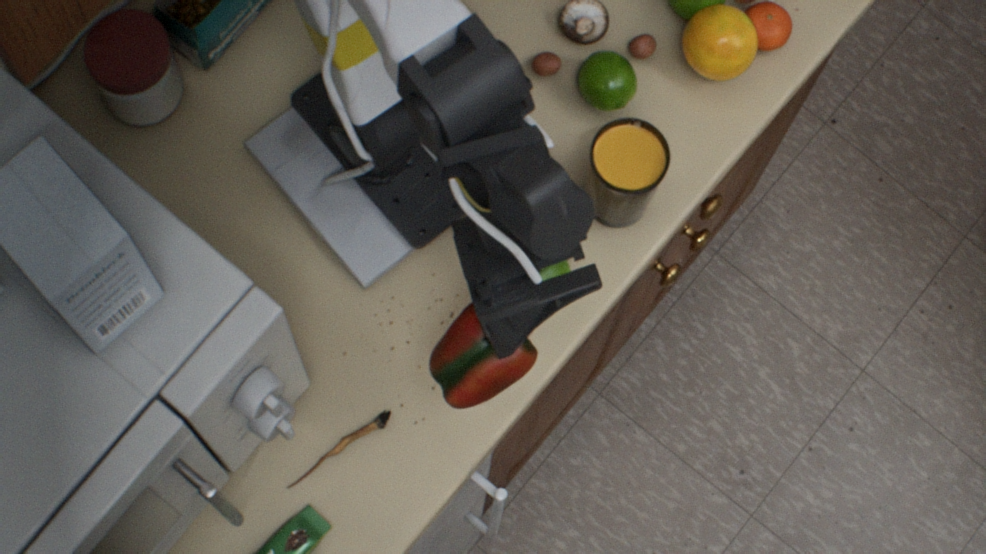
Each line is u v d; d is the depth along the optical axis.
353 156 1.300
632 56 1.498
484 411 1.392
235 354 1.095
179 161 1.387
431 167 1.409
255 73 1.420
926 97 2.570
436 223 1.398
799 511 2.367
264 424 1.239
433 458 1.373
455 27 1.024
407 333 1.394
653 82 1.496
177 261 1.099
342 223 1.391
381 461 1.364
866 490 2.395
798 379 2.415
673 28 1.513
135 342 1.080
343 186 1.399
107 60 1.294
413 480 1.365
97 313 1.015
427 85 1.009
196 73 1.409
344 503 1.349
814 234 2.475
